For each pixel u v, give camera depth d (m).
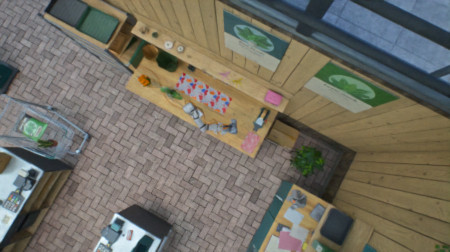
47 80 4.921
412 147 2.724
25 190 3.759
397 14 1.084
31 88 4.907
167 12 2.717
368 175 3.421
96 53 4.385
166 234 4.238
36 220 4.544
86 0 3.402
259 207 4.641
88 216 4.652
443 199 2.152
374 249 2.556
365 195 3.247
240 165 4.723
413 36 4.947
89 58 4.960
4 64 4.872
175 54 3.356
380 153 3.424
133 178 4.715
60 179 4.614
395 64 1.390
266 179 4.692
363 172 3.581
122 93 4.882
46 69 4.943
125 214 3.951
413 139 2.519
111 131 4.811
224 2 1.951
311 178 4.686
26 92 4.901
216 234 4.600
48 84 4.913
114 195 4.687
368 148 3.570
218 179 4.700
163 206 4.658
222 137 3.878
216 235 4.599
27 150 4.322
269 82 3.092
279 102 3.180
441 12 4.991
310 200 3.752
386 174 3.062
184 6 2.374
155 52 3.956
